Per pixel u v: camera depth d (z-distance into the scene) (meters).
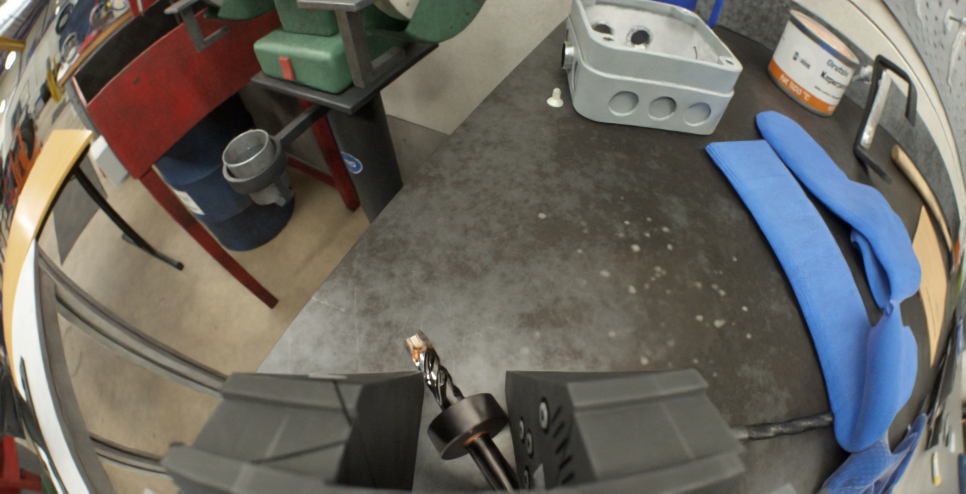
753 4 0.338
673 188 0.211
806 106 0.280
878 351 0.104
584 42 0.223
